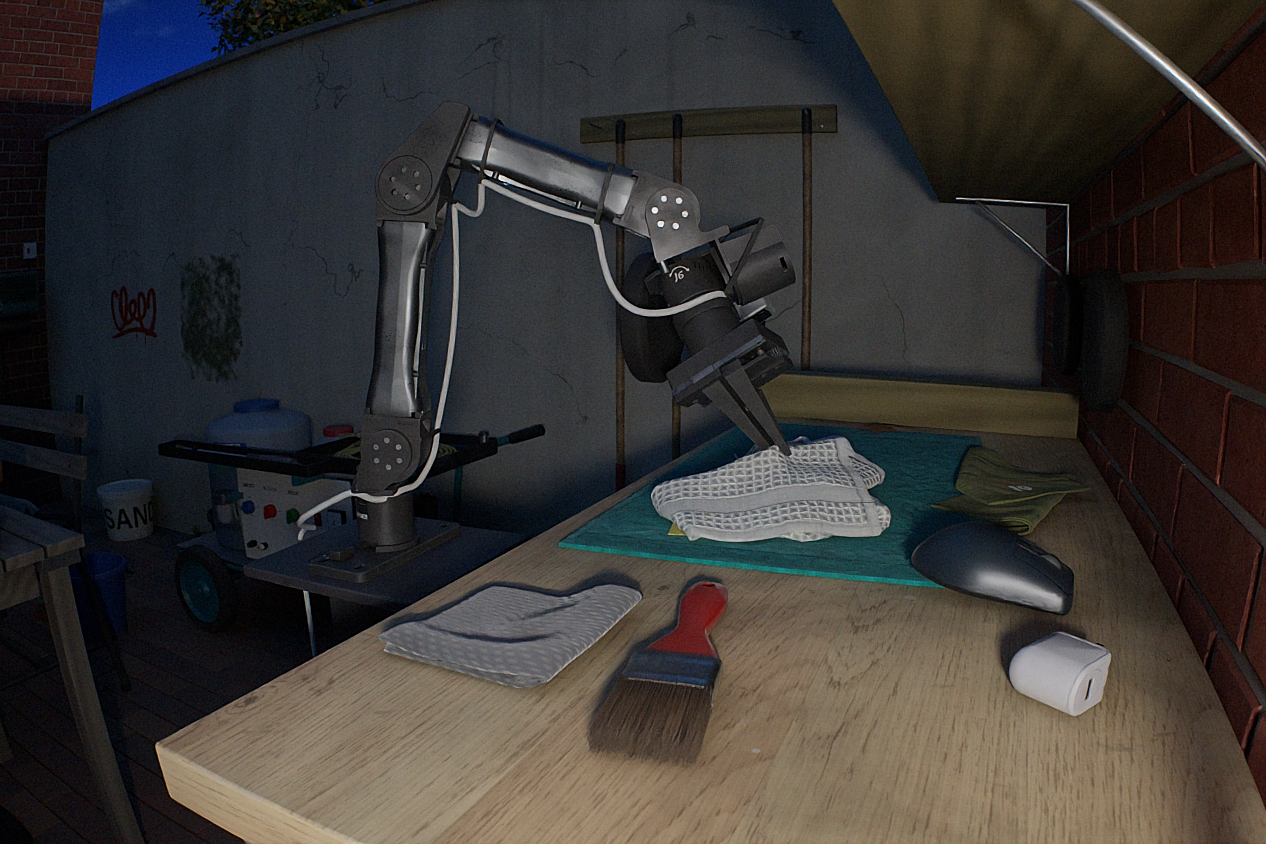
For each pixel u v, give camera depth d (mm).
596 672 472
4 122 3285
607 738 381
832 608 564
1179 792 309
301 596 2862
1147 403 731
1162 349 675
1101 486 887
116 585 2346
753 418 785
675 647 471
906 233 2143
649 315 780
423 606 563
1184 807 297
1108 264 989
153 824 1459
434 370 2790
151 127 3205
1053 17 430
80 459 1830
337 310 2913
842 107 2138
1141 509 730
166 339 3351
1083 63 517
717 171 2306
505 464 2748
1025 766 353
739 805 341
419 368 815
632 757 382
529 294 2602
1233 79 402
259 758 357
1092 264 1144
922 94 694
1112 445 924
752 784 357
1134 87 554
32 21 3261
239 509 2510
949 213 2088
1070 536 706
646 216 771
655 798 347
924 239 2128
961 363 2152
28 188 3548
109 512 3322
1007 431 1215
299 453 2267
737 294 803
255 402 2636
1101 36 447
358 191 2788
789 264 794
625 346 994
